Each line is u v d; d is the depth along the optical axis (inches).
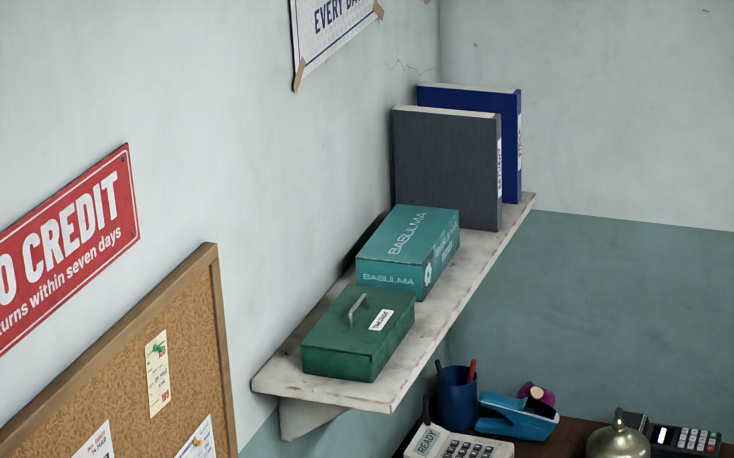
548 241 109.03
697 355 108.52
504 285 111.97
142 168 68.04
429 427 106.11
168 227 71.02
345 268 93.37
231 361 79.36
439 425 109.79
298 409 85.23
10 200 58.69
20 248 59.25
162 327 70.31
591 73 102.35
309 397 80.60
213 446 76.93
